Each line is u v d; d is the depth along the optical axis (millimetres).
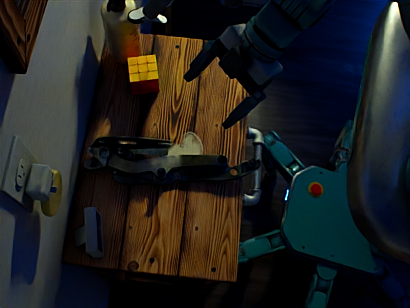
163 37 973
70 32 716
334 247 1310
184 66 950
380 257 1299
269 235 1340
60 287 812
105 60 947
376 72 687
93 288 1134
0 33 424
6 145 515
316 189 1360
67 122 764
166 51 961
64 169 775
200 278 800
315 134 1728
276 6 594
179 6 1913
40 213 666
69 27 707
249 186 1645
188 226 832
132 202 843
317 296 1284
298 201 1356
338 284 1531
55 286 778
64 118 743
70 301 897
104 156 856
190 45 969
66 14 682
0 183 508
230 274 804
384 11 741
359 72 1837
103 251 800
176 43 969
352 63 1851
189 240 823
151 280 1378
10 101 513
